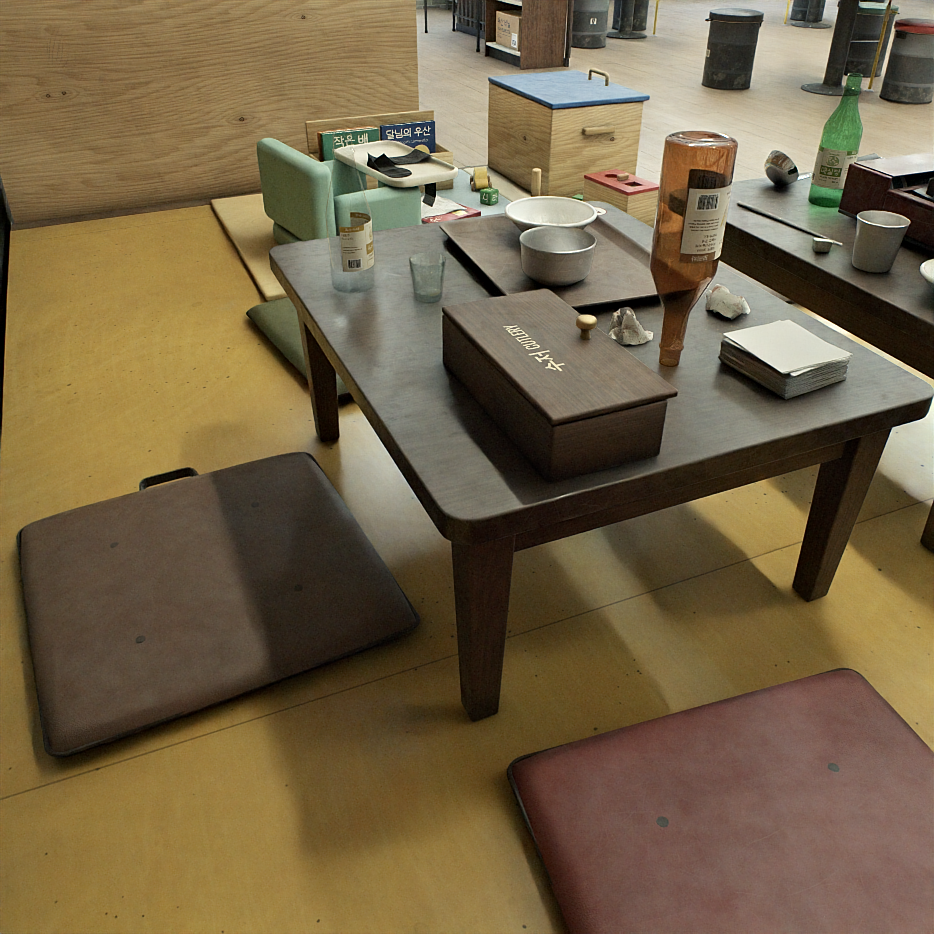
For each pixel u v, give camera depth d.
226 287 2.007
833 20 8.415
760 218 1.424
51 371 1.665
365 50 2.536
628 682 1.024
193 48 2.349
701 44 6.998
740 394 0.935
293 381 1.632
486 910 0.795
